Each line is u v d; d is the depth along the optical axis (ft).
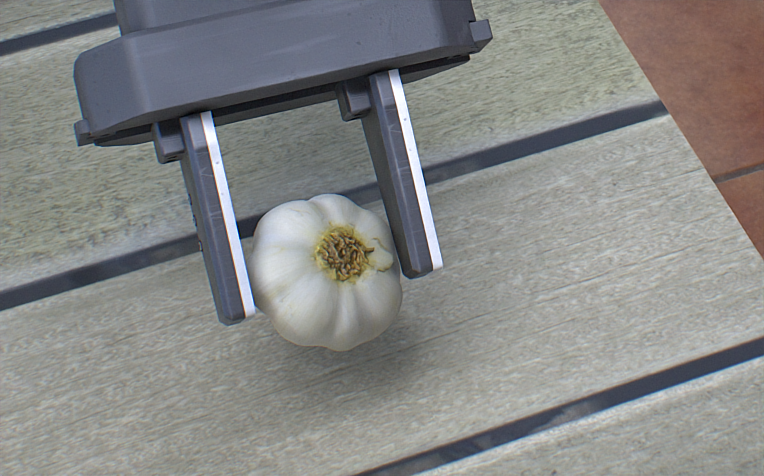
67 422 2.212
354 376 2.259
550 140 2.511
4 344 2.285
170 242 2.391
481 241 2.397
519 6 2.679
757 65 6.161
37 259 2.371
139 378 2.254
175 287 2.344
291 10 2.065
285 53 2.054
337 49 2.067
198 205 2.061
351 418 2.220
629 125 2.530
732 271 2.369
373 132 2.144
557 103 2.556
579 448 2.195
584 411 2.229
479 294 2.341
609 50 2.623
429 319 2.315
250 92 2.053
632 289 2.349
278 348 2.285
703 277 2.362
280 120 2.530
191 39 2.037
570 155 2.494
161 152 2.075
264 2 2.069
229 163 2.479
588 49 2.624
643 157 2.493
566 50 2.622
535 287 2.349
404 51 2.081
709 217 2.426
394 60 2.093
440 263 2.100
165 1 2.048
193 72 2.031
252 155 2.489
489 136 2.515
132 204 2.432
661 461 2.185
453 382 2.254
